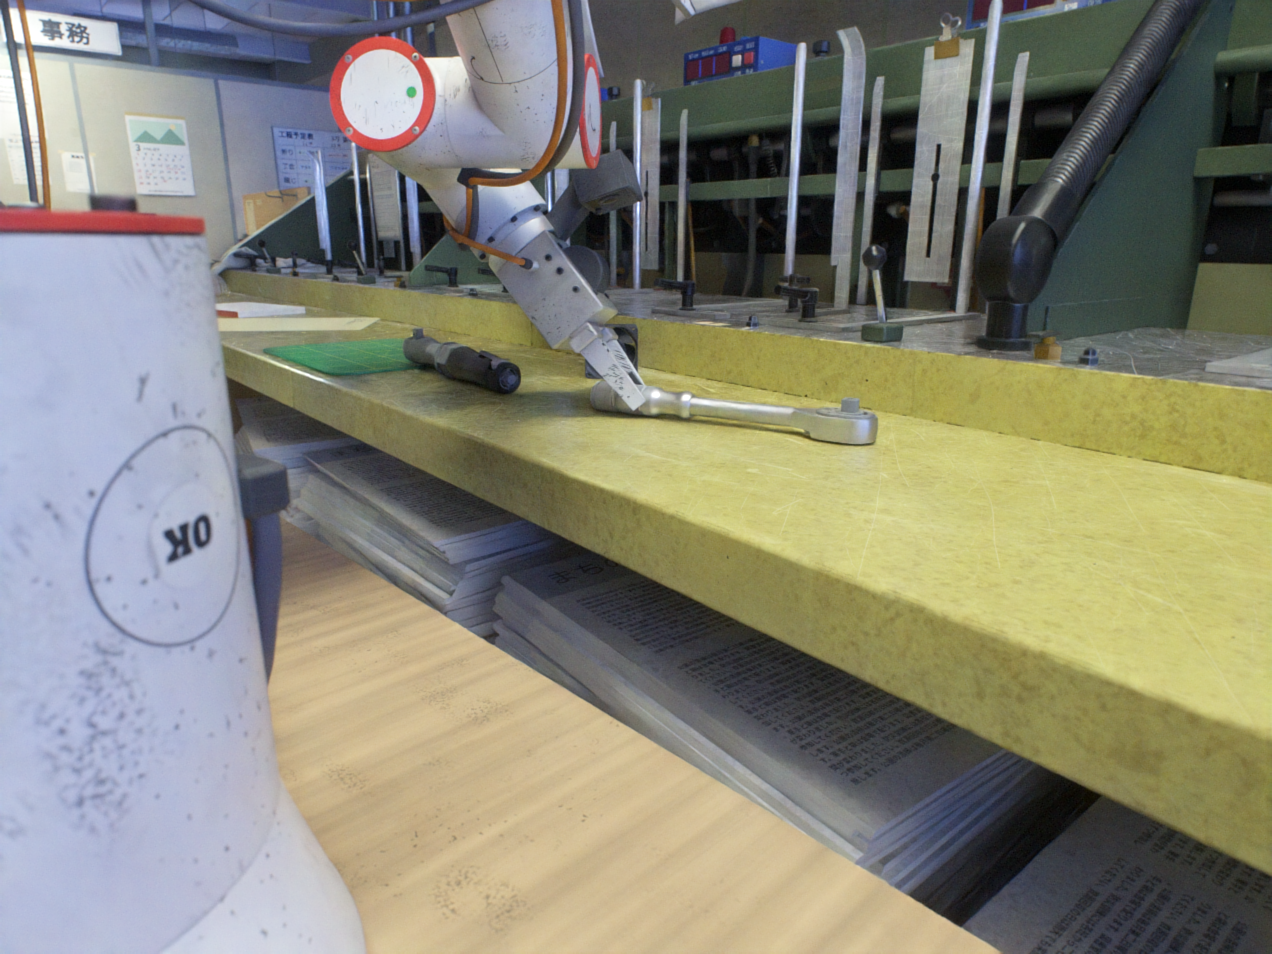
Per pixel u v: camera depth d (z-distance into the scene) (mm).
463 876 278
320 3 7128
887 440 652
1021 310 719
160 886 160
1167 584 380
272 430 1280
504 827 301
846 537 437
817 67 1327
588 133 605
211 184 6211
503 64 533
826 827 466
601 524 539
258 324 1490
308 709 376
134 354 144
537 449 617
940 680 358
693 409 703
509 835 297
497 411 752
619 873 280
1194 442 571
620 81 5332
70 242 131
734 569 448
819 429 641
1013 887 465
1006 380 666
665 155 1694
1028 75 1082
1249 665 307
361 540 971
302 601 488
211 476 167
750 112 1448
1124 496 511
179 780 162
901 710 551
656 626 669
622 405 732
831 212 1568
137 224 143
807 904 267
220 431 173
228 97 6158
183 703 161
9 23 677
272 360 1057
